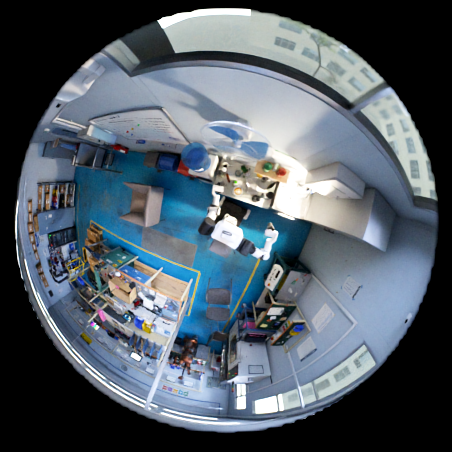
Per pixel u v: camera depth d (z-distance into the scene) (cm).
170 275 286.3
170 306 202.2
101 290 174.9
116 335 237.7
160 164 193.9
